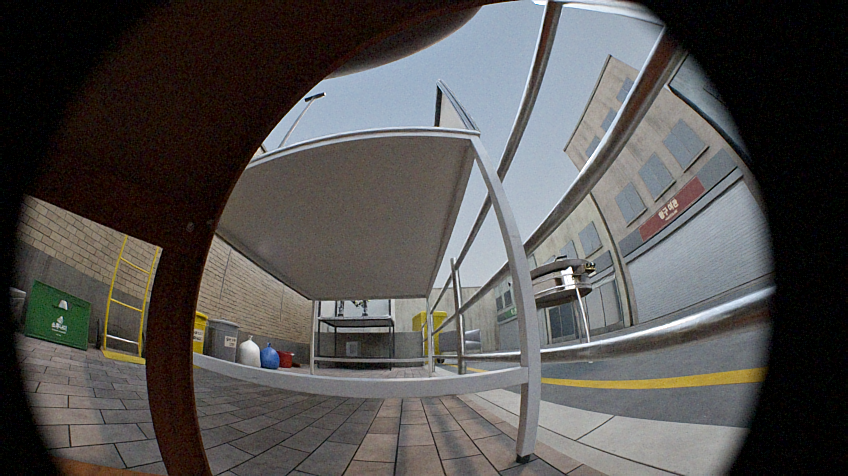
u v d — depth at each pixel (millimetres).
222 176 143
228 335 1569
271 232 1027
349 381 337
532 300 356
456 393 321
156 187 105
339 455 389
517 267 377
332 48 56
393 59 273
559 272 1472
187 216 163
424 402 995
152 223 116
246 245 1121
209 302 1706
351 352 3876
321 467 316
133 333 635
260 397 835
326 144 526
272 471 251
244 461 248
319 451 396
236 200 723
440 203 878
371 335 4541
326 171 675
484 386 320
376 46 210
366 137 520
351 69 288
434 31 166
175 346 140
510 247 397
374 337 4525
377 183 760
